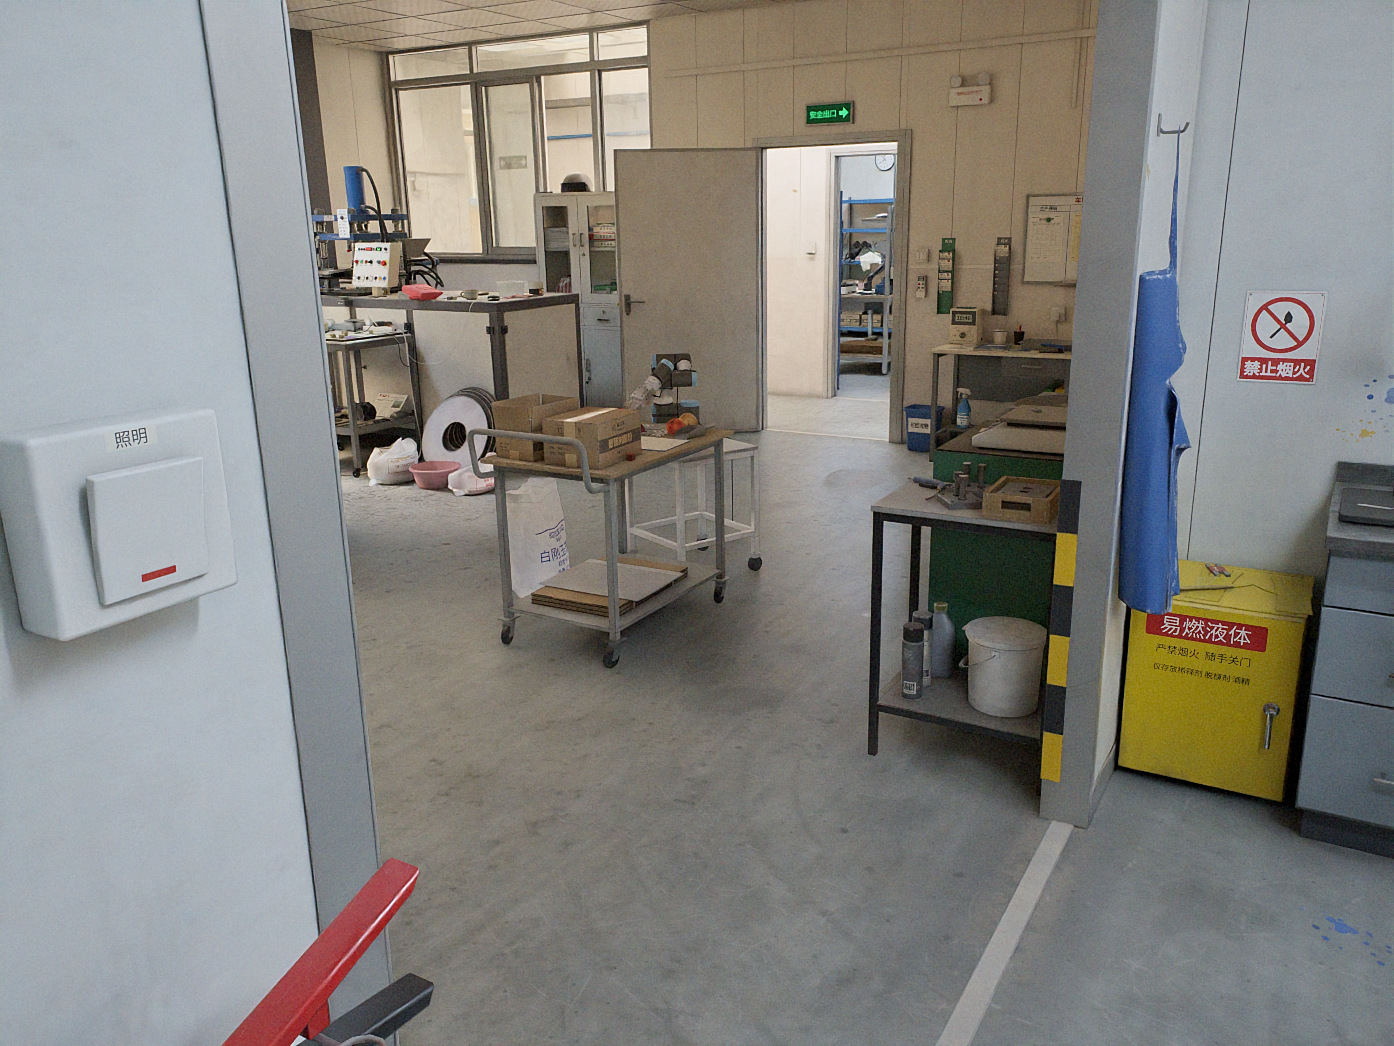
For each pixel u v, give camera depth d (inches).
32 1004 19.78
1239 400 128.10
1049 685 115.84
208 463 20.07
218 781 22.50
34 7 17.84
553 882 110.06
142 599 19.29
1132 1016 90.84
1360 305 120.04
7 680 18.68
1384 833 111.89
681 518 191.11
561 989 94.96
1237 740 120.78
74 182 18.65
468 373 288.46
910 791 125.89
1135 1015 90.95
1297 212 120.92
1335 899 105.68
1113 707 124.58
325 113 359.53
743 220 316.34
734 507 248.73
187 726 21.72
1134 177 100.46
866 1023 90.38
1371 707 107.53
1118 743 130.03
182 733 21.65
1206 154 123.96
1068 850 113.98
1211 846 114.42
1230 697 120.06
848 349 456.60
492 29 334.69
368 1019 21.39
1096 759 118.54
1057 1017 90.79
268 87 21.47
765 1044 88.31
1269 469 128.24
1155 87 100.86
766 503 251.62
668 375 183.01
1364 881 108.42
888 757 133.75
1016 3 271.32
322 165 343.61
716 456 181.53
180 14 19.92
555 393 303.30
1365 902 105.22
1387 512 108.80
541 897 107.70
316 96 338.89
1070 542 111.12
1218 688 120.47
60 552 17.97
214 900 22.78
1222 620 118.57
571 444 149.03
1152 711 124.69
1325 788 111.40
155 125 19.74
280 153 21.86
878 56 290.44
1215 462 130.96
